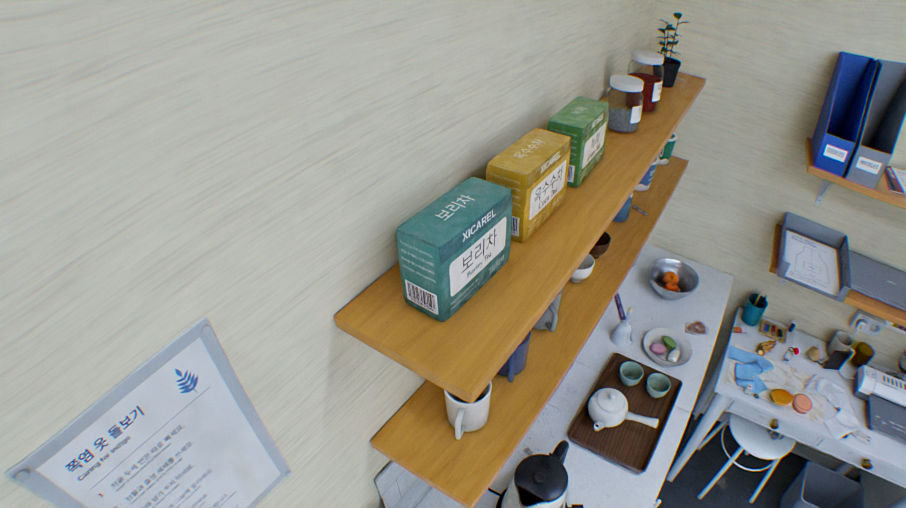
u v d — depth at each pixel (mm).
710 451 2088
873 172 1049
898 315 1163
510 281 671
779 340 1655
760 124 1416
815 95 1240
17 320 288
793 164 1409
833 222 1407
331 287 612
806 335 1672
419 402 896
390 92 570
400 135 618
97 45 275
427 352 576
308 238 547
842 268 1321
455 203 606
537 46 839
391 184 640
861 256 1359
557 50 914
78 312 334
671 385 1392
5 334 283
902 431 1246
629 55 1342
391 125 596
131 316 382
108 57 286
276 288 531
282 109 450
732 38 1318
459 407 790
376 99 555
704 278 1777
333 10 449
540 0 786
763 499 1846
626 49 1298
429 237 553
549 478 970
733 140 1510
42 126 264
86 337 346
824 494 1691
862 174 1072
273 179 474
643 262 1864
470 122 746
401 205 676
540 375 935
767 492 1869
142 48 306
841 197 1345
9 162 253
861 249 1378
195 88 362
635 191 1464
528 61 831
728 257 1761
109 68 290
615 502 1125
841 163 1099
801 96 1272
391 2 510
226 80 384
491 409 879
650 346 1496
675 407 1336
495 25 701
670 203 1803
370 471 887
